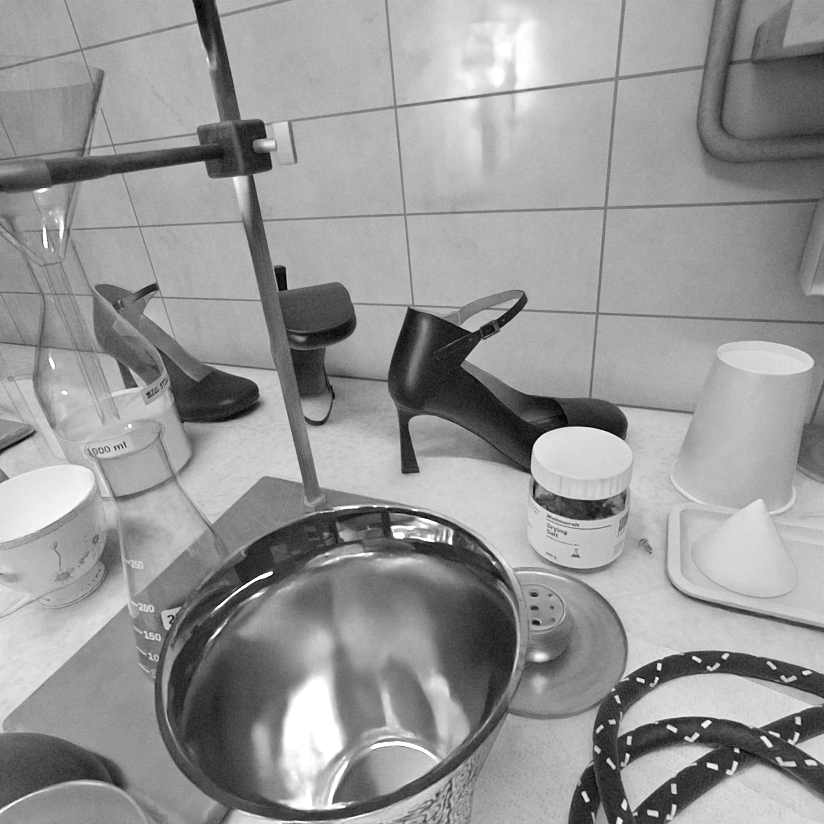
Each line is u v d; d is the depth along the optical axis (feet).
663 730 0.827
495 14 1.430
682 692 0.925
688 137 1.390
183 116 1.975
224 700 0.611
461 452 1.672
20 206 2.590
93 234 2.477
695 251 1.511
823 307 1.452
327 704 0.819
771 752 0.769
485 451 1.663
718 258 1.496
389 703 0.862
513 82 1.490
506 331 1.871
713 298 1.551
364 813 0.410
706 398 1.285
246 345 2.422
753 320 1.536
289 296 1.580
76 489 1.341
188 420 2.036
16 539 1.076
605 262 1.625
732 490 1.279
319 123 1.777
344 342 2.186
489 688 0.555
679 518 1.259
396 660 0.825
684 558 1.178
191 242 2.258
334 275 2.047
